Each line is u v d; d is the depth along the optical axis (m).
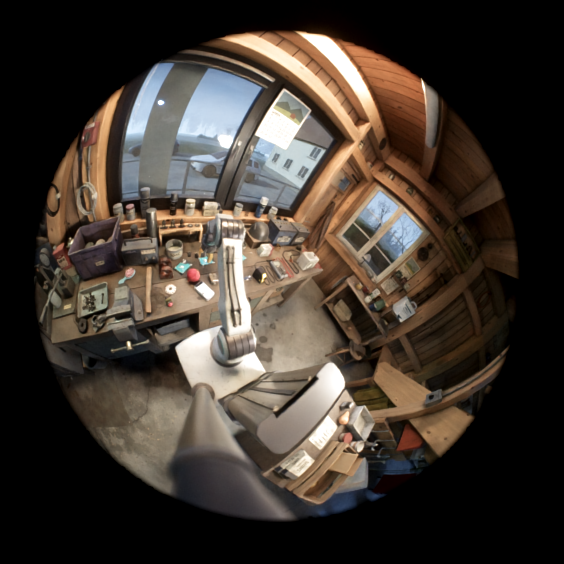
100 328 0.272
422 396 0.436
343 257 2.158
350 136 0.780
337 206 1.987
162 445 0.319
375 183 1.561
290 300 2.181
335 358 1.838
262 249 1.082
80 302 0.218
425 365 1.195
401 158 1.081
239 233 0.386
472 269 0.571
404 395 0.619
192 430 0.051
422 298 1.320
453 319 0.903
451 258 0.868
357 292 1.725
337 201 1.868
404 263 1.526
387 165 1.250
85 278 0.281
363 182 1.599
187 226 0.779
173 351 1.010
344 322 2.058
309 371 0.297
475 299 0.573
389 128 0.756
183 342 0.439
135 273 0.531
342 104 0.525
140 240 0.531
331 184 1.450
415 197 1.164
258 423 0.152
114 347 0.434
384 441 0.402
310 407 0.196
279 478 0.208
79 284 0.246
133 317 0.391
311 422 0.174
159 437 0.369
